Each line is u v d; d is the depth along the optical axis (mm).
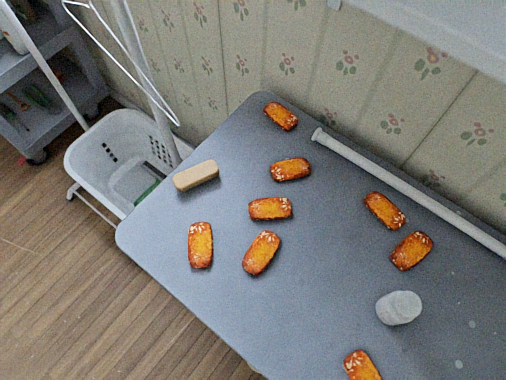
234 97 1031
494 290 645
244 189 731
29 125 1519
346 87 717
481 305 633
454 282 651
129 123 1424
